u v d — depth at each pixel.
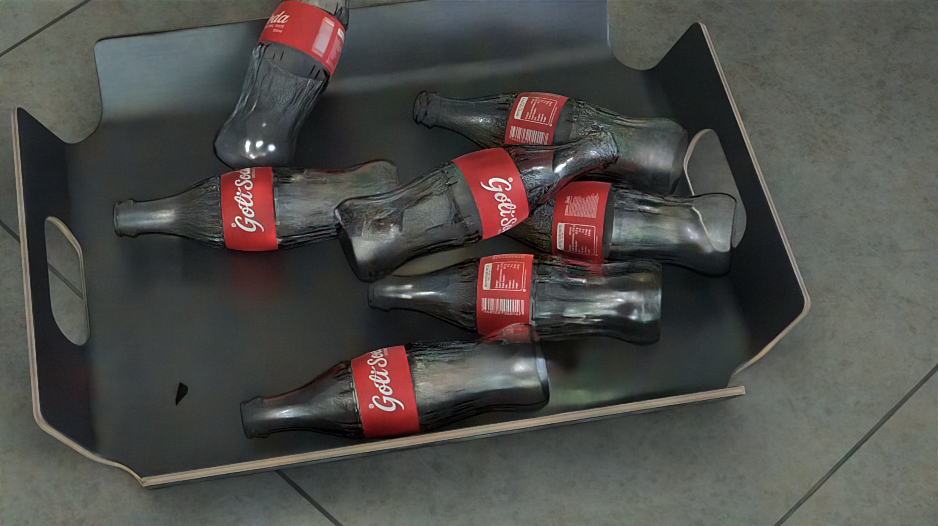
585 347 1.161
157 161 1.242
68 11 1.331
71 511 1.089
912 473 1.120
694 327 1.173
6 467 1.106
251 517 1.090
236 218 1.164
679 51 1.279
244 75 1.270
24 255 1.136
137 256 1.195
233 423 1.121
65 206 1.204
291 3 1.223
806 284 1.203
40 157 1.203
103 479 1.103
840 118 1.289
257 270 1.190
